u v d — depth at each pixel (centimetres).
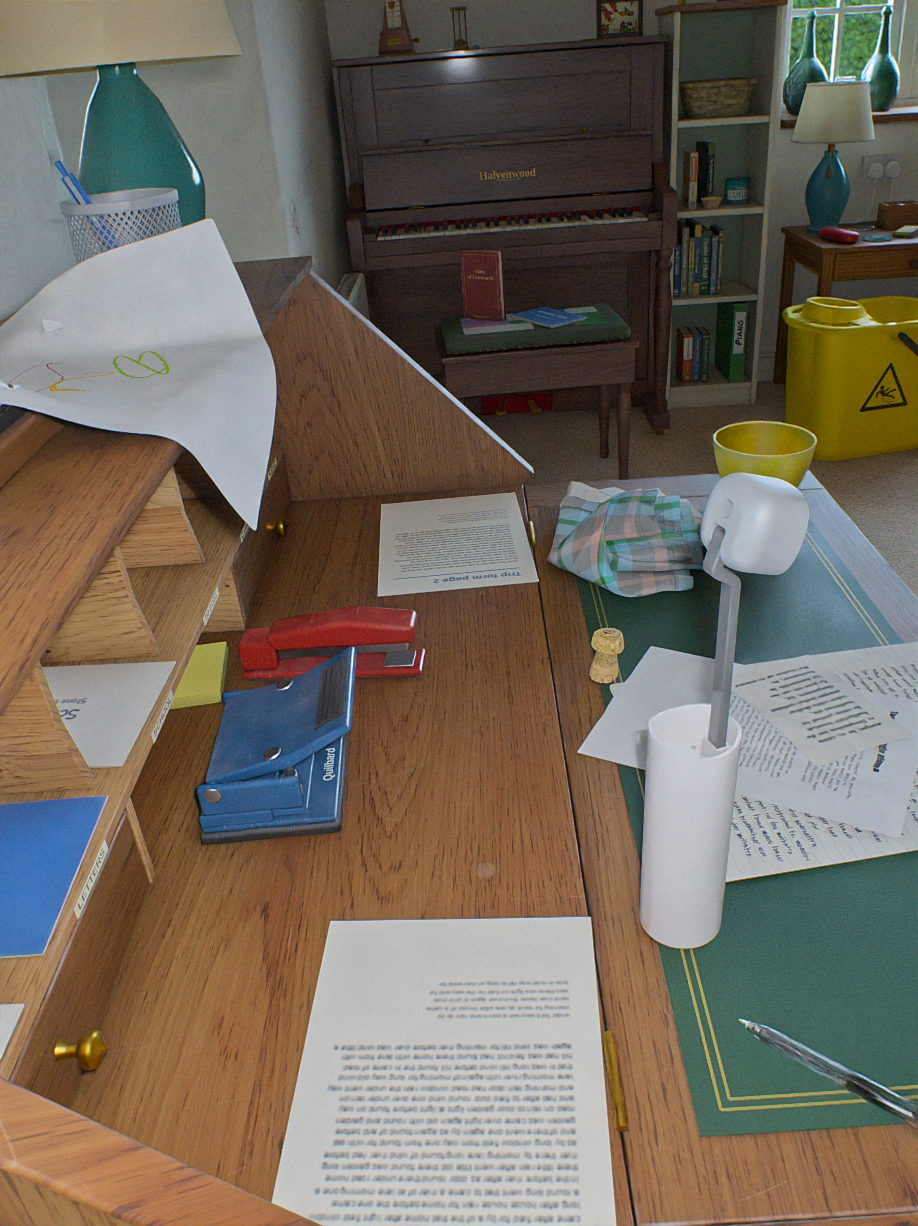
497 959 51.7
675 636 78.5
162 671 65.7
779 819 59.3
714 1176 40.9
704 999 48.6
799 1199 39.8
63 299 69.4
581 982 50.0
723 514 41.3
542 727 69.3
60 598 35.8
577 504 93.9
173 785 66.5
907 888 53.9
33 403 48.7
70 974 46.6
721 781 45.8
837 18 341.9
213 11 74.4
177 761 68.8
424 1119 44.0
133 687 64.2
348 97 300.5
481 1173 41.7
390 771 66.2
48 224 96.7
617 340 270.9
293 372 101.4
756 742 65.5
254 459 58.5
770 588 84.2
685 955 51.1
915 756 63.1
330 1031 48.5
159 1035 49.0
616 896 55.1
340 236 318.8
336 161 320.3
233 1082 46.4
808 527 94.1
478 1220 39.9
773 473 93.0
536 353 268.2
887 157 335.7
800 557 88.8
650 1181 40.9
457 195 306.4
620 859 57.6
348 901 56.2
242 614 83.8
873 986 48.5
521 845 59.2
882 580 84.3
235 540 83.7
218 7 75.3
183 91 210.8
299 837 61.1
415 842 60.0
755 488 40.3
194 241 66.4
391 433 104.9
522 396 353.3
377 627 74.0
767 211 321.7
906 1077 44.1
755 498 40.0
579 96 301.1
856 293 363.5
